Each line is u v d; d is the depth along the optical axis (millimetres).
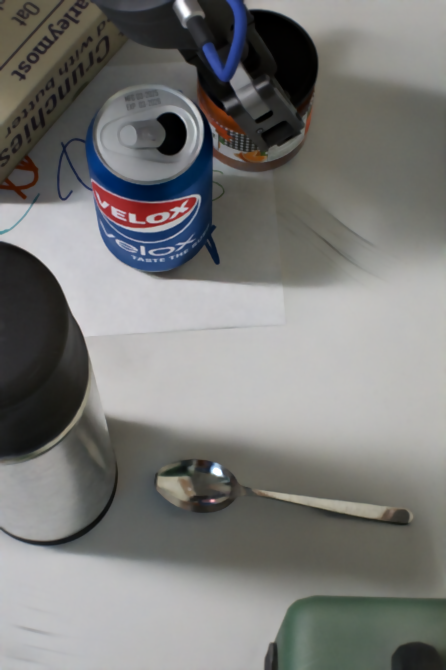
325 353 818
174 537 786
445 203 846
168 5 647
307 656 620
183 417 807
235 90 693
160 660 765
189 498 789
